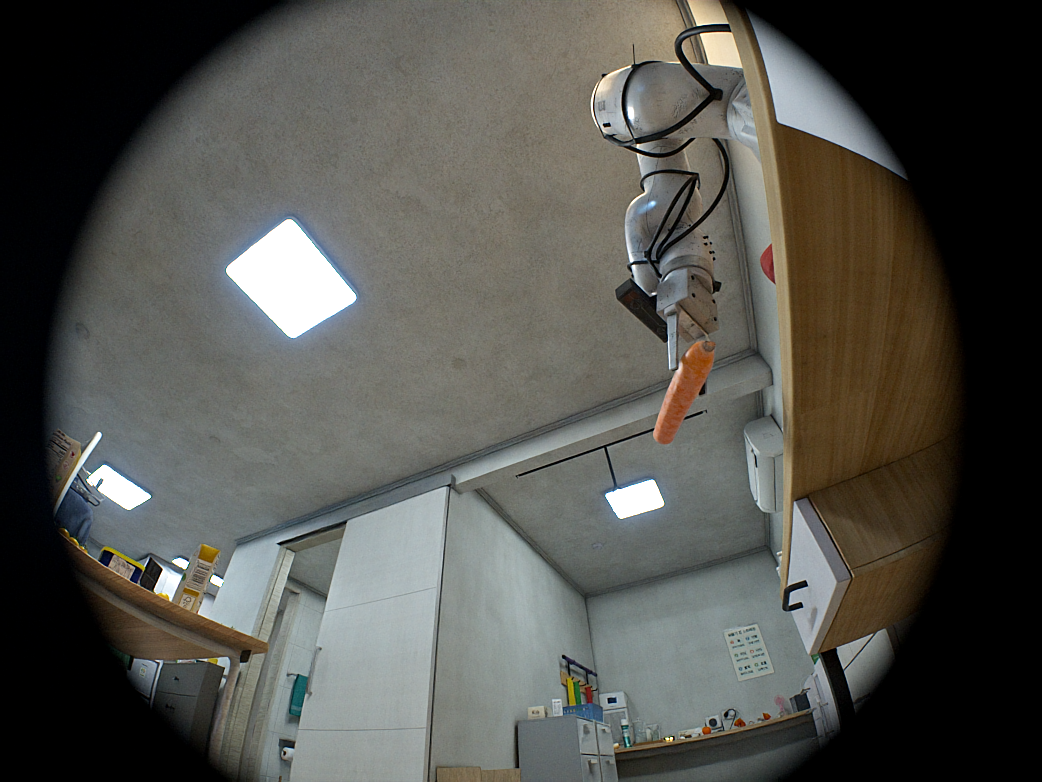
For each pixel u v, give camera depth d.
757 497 2.905
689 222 0.609
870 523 0.424
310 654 3.807
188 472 2.974
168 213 1.664
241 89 1.360
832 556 0.427
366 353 2.264
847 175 0.230
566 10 1.252
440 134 1.541
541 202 1.739
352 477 3.039
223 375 2.334
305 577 3.962
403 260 1.903
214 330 2.117
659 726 3.460
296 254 1.804
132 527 3.589
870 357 0.336
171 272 1.866
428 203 1.728
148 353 2.195
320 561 3.712
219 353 2.223
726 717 3.255
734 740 3.064
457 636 2.235
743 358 2.312
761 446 2.377
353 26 1.257
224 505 3.289
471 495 3.035
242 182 1.612
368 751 1.769
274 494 3.178
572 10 1.252
